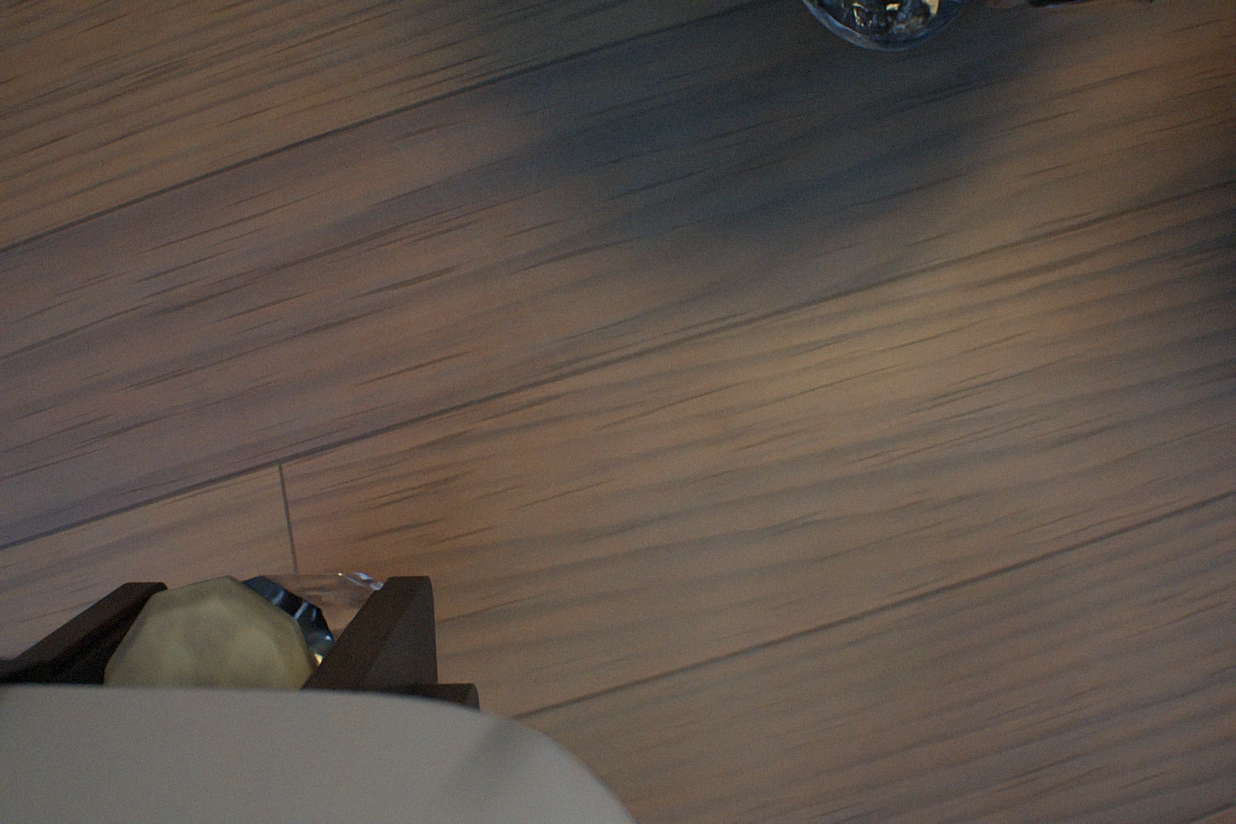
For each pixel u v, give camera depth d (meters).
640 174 0.182
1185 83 0.179
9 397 0.185
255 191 0.184
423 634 0.131
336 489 0.182
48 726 0.056
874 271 0.180
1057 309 0.179
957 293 0.179
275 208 0.184
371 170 0.184
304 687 0.104
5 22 0.187
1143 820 0.175
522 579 0.180
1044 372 0.178
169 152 0.185
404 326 0.182
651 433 0.180
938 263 0.180
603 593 0.180
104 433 0.184
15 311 0.185
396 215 0.183
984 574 0.177
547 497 0.181
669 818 0.178
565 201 0.182
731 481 0.180
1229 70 0.179
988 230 0.179
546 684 0.179
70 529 0.183
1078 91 0.180
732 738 0.178
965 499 0.178
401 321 0.183
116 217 0.185
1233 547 0.176
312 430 0.182
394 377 0.182
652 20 0.183
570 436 0.181
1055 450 0.178
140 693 0.060
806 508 0.179
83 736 0.055
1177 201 0.178
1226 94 0.179
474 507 0.181
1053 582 0.177
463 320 0.182
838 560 0.178
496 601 0.180
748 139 0.182
